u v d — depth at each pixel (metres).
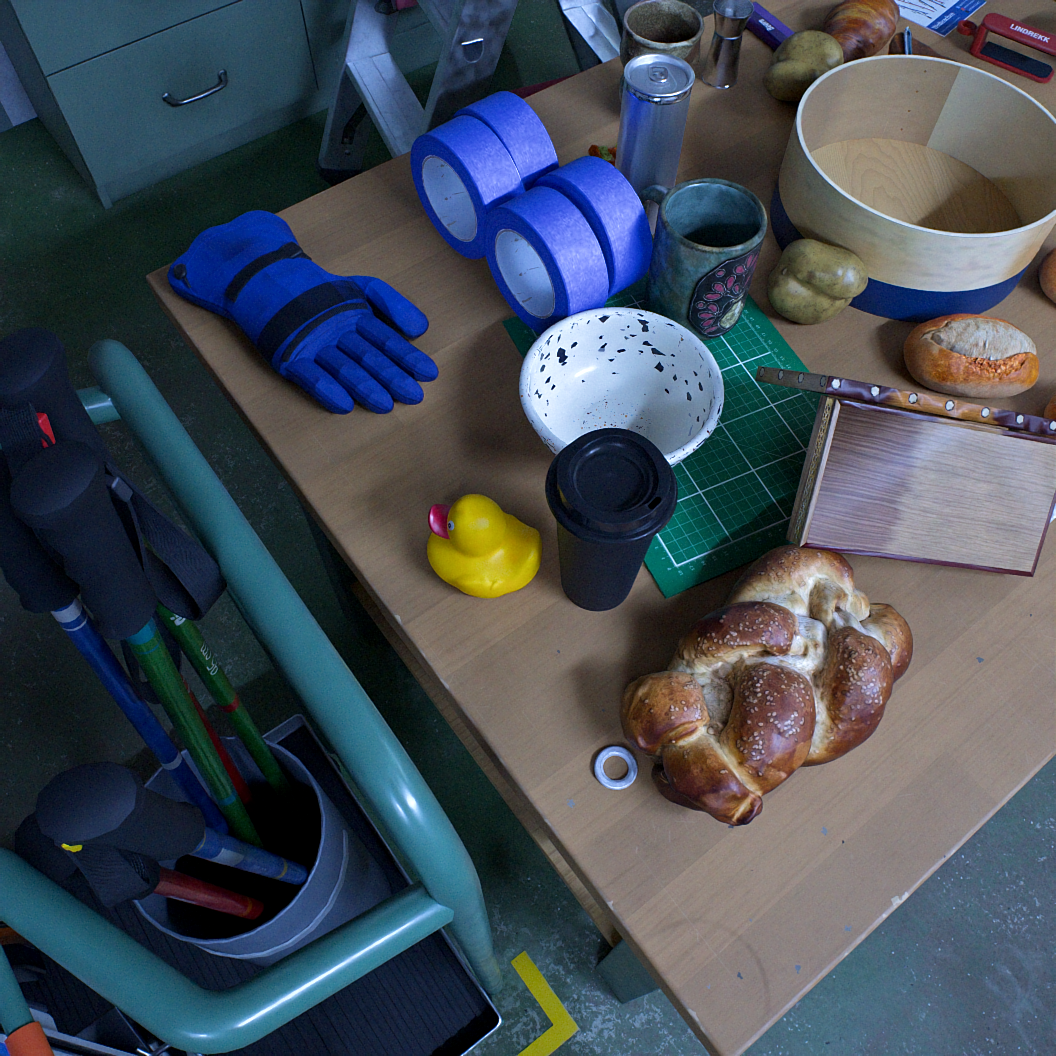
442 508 0.653
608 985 1.240
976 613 0.688
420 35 2.137
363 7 1.704
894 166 0.924
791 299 0.790
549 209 0.728
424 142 0.796
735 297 0.770
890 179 0.913
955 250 0.756
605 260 0.765
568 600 0.690
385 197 0.907
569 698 0.652
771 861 0.598
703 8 2.387
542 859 1.322
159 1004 0.374
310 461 0.750
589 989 1.238
